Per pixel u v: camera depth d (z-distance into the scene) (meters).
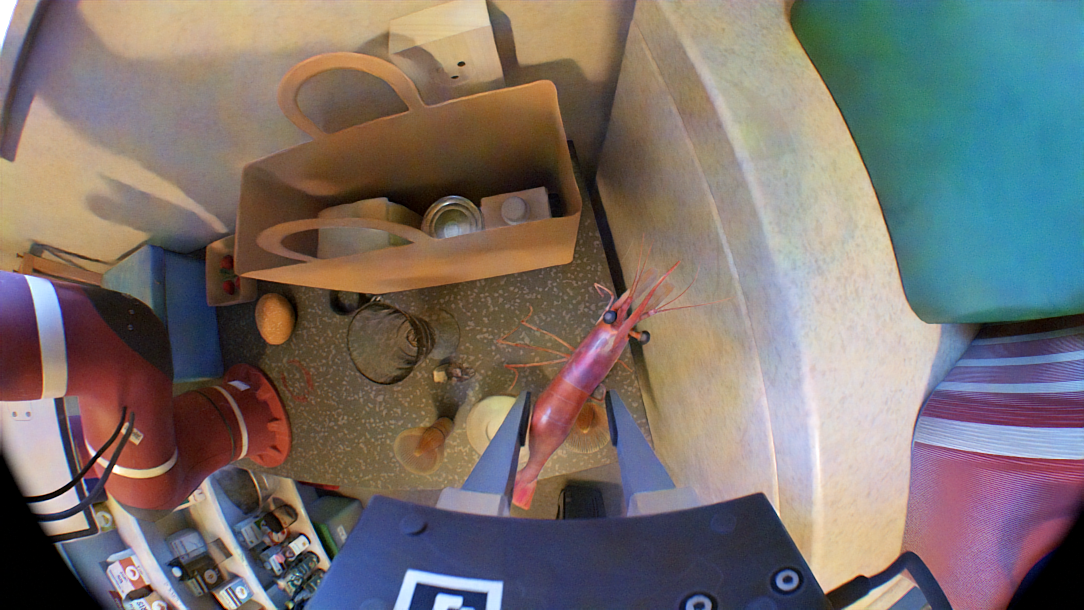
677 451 0.394
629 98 0.306
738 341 0.194
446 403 0.426
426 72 0.261
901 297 0.131
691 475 0.337
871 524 0.088
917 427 0.102
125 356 0.120
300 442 0.395
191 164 0.280
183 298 0.377
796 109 0.164
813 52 0.167
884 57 0.114
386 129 0.262
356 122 0.352
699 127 0.192
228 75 0.207
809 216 0.147
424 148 0.308
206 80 0.196
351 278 0.309
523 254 0.340
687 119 0.205
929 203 0.106
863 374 0.121
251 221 0.245
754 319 0.171
